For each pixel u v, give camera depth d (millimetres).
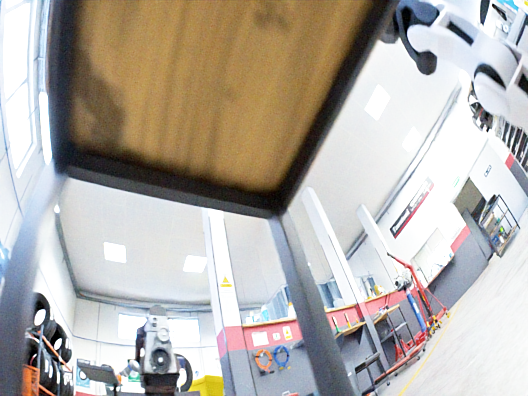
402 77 4477
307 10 364
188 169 490
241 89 423
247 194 570
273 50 396
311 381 2458
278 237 551
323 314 430
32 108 1990
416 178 6502
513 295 738
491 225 5631
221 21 337
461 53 445
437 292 5255
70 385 2540
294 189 570
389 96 4706
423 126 5796
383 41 854
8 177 1521
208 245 3141
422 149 6363
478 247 4255
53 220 271
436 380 985
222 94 417
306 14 369
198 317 7263
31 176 2234
